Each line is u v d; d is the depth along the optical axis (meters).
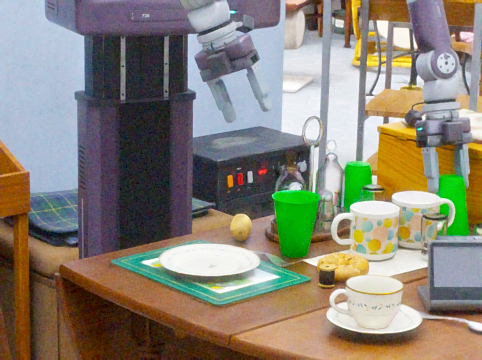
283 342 2.056
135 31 2.666
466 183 2.609
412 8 2.584
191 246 2.429
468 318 2.172
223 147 4.085
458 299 2.180
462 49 6.792
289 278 2.326
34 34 3.838
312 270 2.386
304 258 2.450
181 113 3.015
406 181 2.784
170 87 2.994
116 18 2.651
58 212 3.667
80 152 3.003
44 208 3.659
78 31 2.660
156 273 2.336
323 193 2.560
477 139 2.671
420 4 2.572
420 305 2.225
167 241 2.530
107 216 2.997
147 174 3.014
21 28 3.806
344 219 2.631
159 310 2.180
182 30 2.699
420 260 2.443
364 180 2.671
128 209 3.014
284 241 2.446
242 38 2.356
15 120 3.853
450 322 2.153
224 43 2.352
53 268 3.430
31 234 3.586
